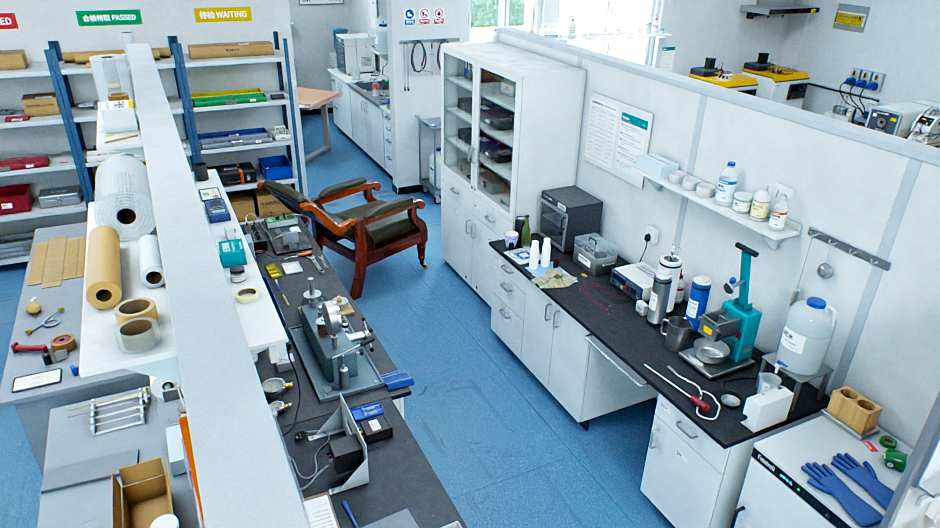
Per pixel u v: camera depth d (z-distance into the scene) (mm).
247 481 979
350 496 2442
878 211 2730
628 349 3420
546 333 4114
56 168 5435
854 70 8256
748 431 2884
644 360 3337
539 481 3666
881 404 2884
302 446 2667
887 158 2655
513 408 4212
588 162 4505
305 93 8388
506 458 3818
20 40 5317
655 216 3990
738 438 2843
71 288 3740
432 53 6902
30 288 3729
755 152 3234
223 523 911
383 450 2658
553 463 3791
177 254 1626
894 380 2808
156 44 5752
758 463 2757
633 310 3768
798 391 2953
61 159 5586
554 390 4162
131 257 2169
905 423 2801
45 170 5406
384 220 5493
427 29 6767
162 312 1874
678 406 3036
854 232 2844
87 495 2481
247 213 6369
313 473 2539
